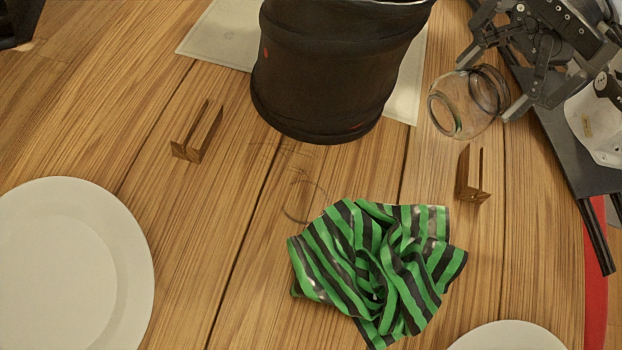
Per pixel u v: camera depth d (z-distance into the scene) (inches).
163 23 25.51
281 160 21.81
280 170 21.49
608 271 21.66
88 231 17.39
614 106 23.43
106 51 23.40
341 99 19.94
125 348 14.77
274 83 20.50
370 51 17.01
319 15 15.90
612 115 23.78
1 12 52.38
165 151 20.70
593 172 25.26
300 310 18.03
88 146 19.87
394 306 16.74
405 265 17.53
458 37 31.02
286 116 21.54
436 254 18.24
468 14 33.42
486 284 20.41
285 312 17.85
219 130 22.00
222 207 19.81
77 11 65.77
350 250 18.60
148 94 22.31
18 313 14.50
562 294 20.94
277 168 21.52
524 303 20.22
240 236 19.25
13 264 15.54
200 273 17.95
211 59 24.49
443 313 19.17
